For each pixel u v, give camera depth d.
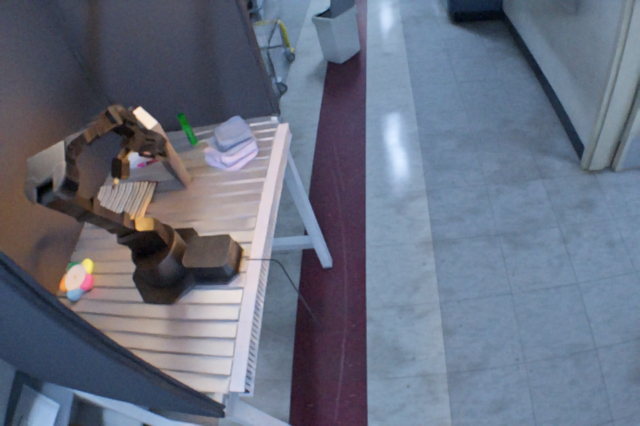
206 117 1.173
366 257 1.785
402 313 1.584
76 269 0.827
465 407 1.293
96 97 1.048
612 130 1.752
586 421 1.172
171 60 1.011
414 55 2.890
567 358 1.352
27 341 0.372
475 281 1.639
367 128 2.379
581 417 1.186
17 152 0.716
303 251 1.843
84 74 0.982
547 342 1.411
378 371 1.429
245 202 0.952
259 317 0.787
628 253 1.606
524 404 1.264
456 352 1.444
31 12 0.727
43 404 0.845
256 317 0.767
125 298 0.791
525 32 2.642
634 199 1.798
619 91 1.579
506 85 2.528
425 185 2.029
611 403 1.194
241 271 0.821
